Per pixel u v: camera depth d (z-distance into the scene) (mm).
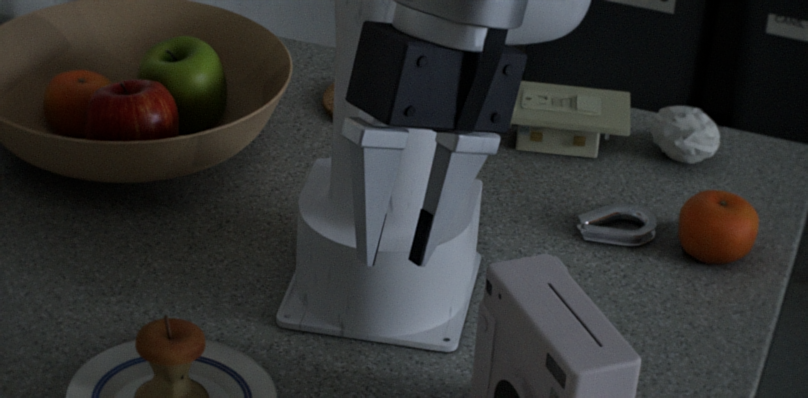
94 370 1197
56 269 1323
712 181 1488
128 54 1570
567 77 2919
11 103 1491
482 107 998
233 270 1335
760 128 2843
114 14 1567
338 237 1238
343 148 1228
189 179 1448
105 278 1317
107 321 1269
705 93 3206
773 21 2740
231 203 1419
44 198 1411
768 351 1284
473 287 1329
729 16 3132
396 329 1259
